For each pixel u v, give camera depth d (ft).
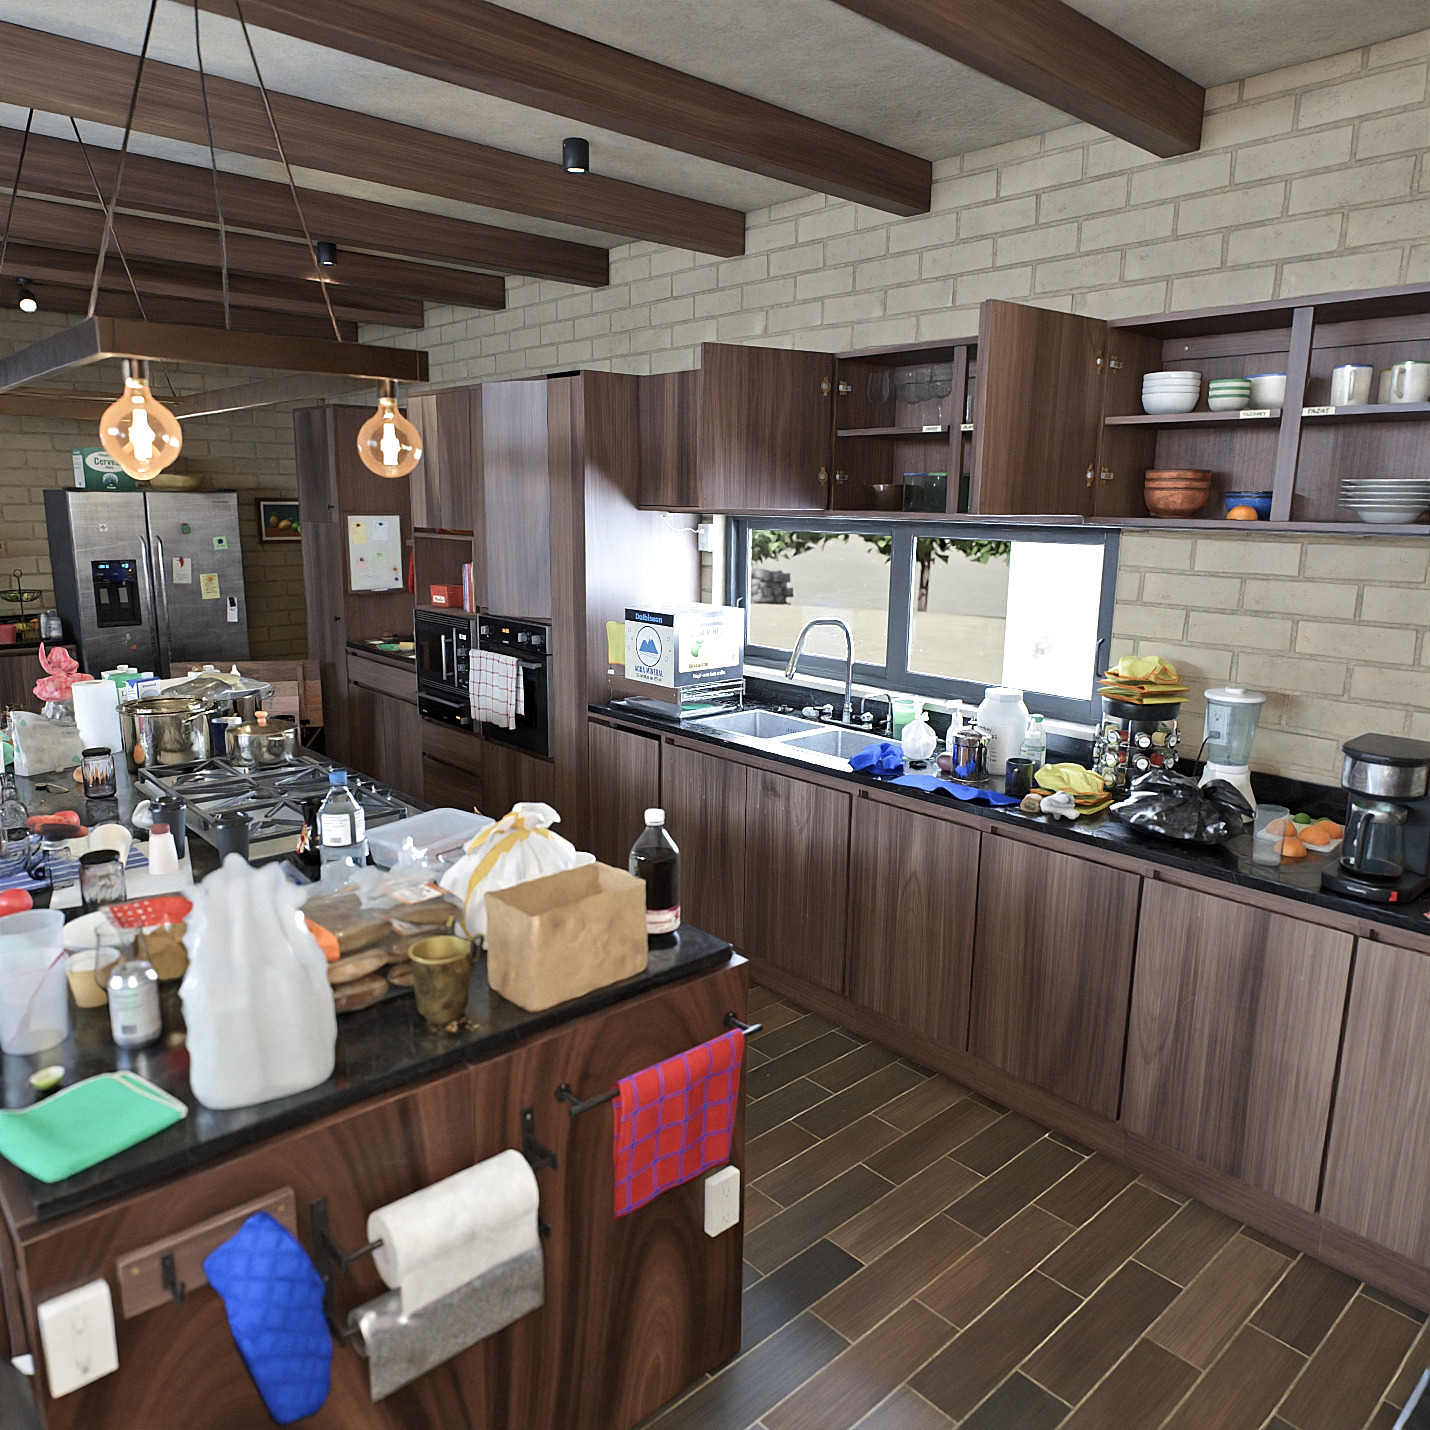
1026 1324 7.628
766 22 8.362
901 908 10.772
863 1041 11.572
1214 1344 7.469
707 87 9.544
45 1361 4.285
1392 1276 7.922
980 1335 7.523
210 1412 4.797
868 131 10.819
